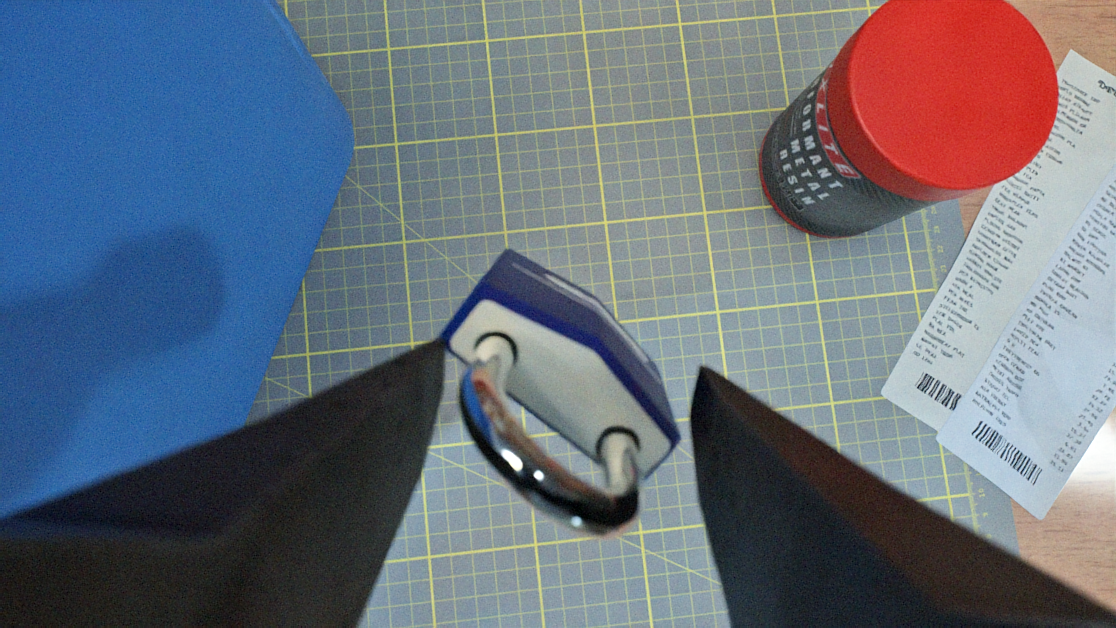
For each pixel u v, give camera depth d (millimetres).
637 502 83
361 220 300
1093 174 315
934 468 295
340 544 67
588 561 286
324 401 71
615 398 102
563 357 100
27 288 140
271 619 55
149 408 206
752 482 76
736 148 309
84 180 146
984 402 297
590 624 283
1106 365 305
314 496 59
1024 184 313
